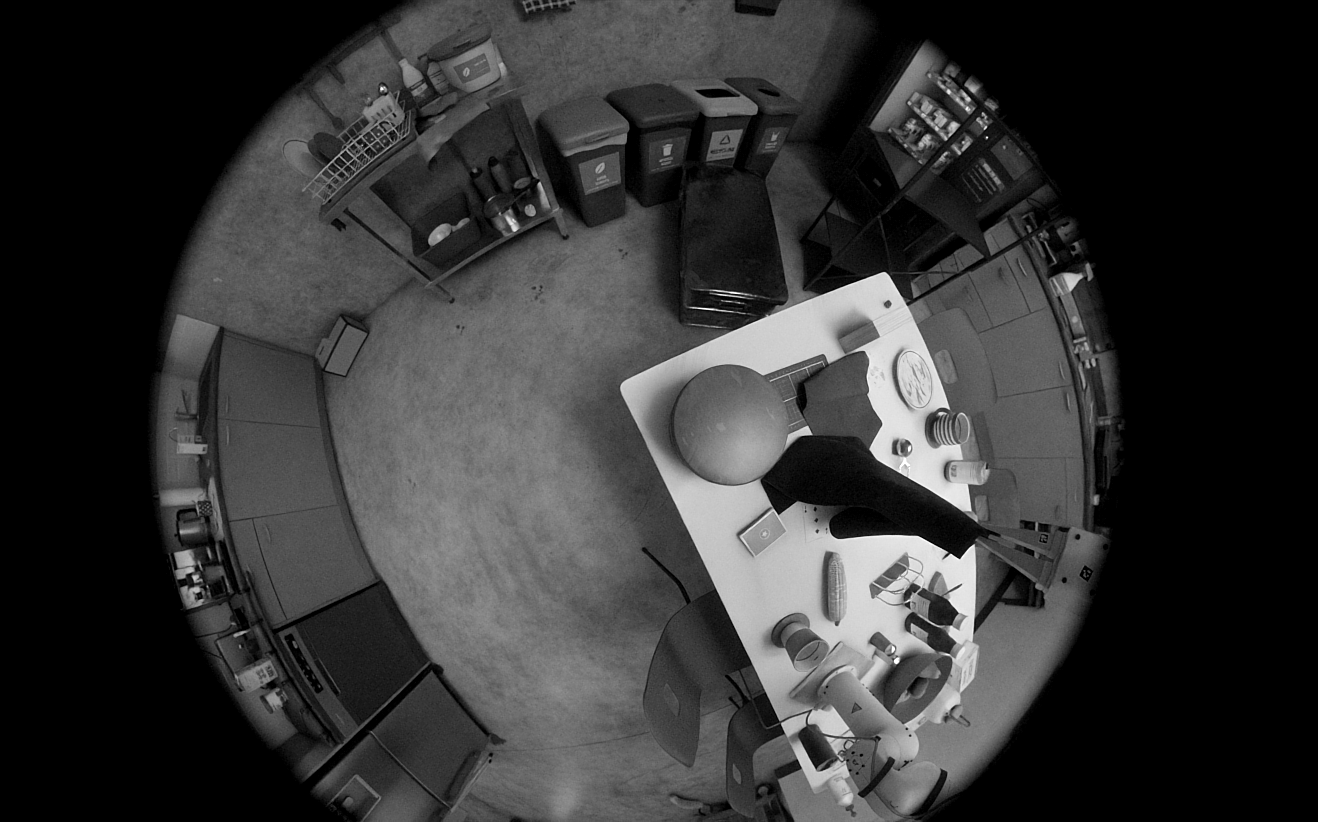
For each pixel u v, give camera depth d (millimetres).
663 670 635
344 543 1137
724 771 1119
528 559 1264
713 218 982
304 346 1148
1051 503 584
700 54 661
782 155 1383
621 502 1270
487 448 1303
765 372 551
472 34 257
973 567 491
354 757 373
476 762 861
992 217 589
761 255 966
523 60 521
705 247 974
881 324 426
